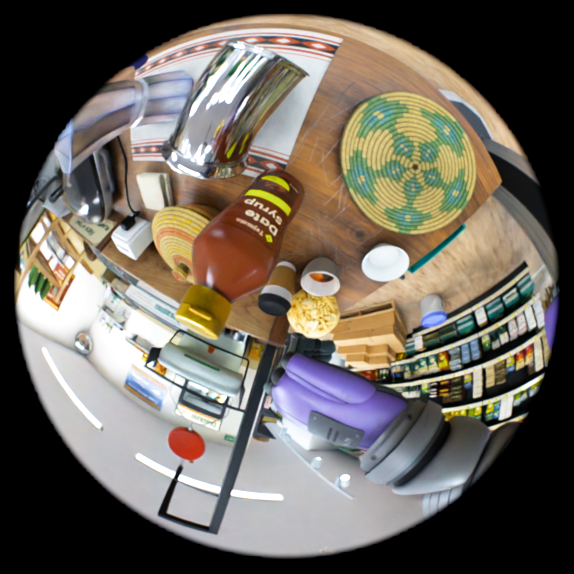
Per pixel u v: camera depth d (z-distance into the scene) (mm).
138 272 363
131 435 667
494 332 723
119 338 1797
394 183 156
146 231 331
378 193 177
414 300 1487
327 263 276
